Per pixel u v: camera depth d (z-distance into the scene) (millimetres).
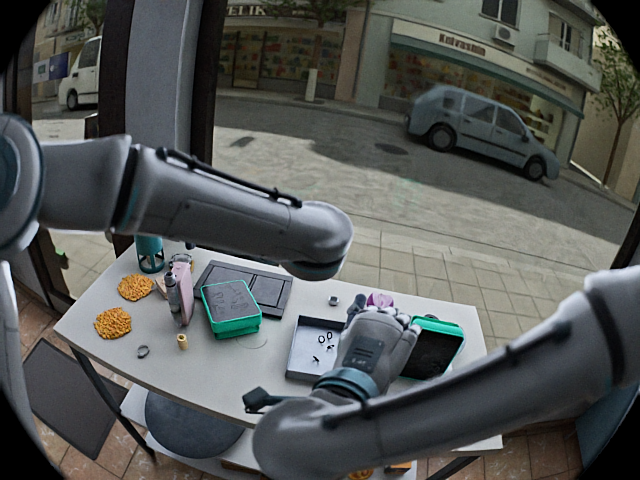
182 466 1041
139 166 199
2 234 112
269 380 627
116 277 792
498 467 1138
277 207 307
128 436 1079
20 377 119
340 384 266
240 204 272
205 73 829
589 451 888
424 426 151
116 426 1099
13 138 115
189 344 666
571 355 112
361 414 174
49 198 151
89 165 174
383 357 309
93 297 705
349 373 275
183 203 231
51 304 1535
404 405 168
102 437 1010
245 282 863
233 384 602
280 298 834
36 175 134
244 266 943
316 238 339
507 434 1324
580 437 1033
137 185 198
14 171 117
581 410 1237
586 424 1042
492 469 1133
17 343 125
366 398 260
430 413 153
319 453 180
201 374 605
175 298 626
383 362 305
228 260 955
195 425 845
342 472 181
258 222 286
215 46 801
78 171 168
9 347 113
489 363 141
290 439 199
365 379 272
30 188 129
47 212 151
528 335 144
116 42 712
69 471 752
